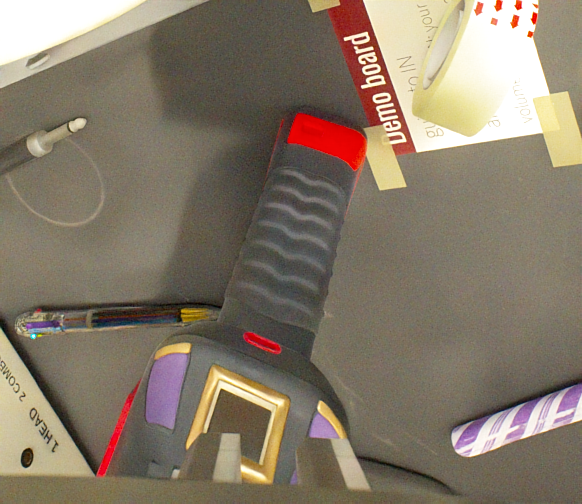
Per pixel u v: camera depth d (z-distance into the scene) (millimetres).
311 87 291
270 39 288
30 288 410
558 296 291
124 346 401
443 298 311
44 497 60
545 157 268
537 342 303
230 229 338
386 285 319
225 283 354
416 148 285
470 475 347
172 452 153
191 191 337
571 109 257
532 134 266
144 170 342
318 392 163
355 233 313
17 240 397
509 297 299
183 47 305
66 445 434
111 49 319
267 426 160
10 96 353
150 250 363
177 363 167
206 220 341
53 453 424
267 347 177
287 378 165
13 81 343
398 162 291
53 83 339
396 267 313
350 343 341
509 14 209
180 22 300
